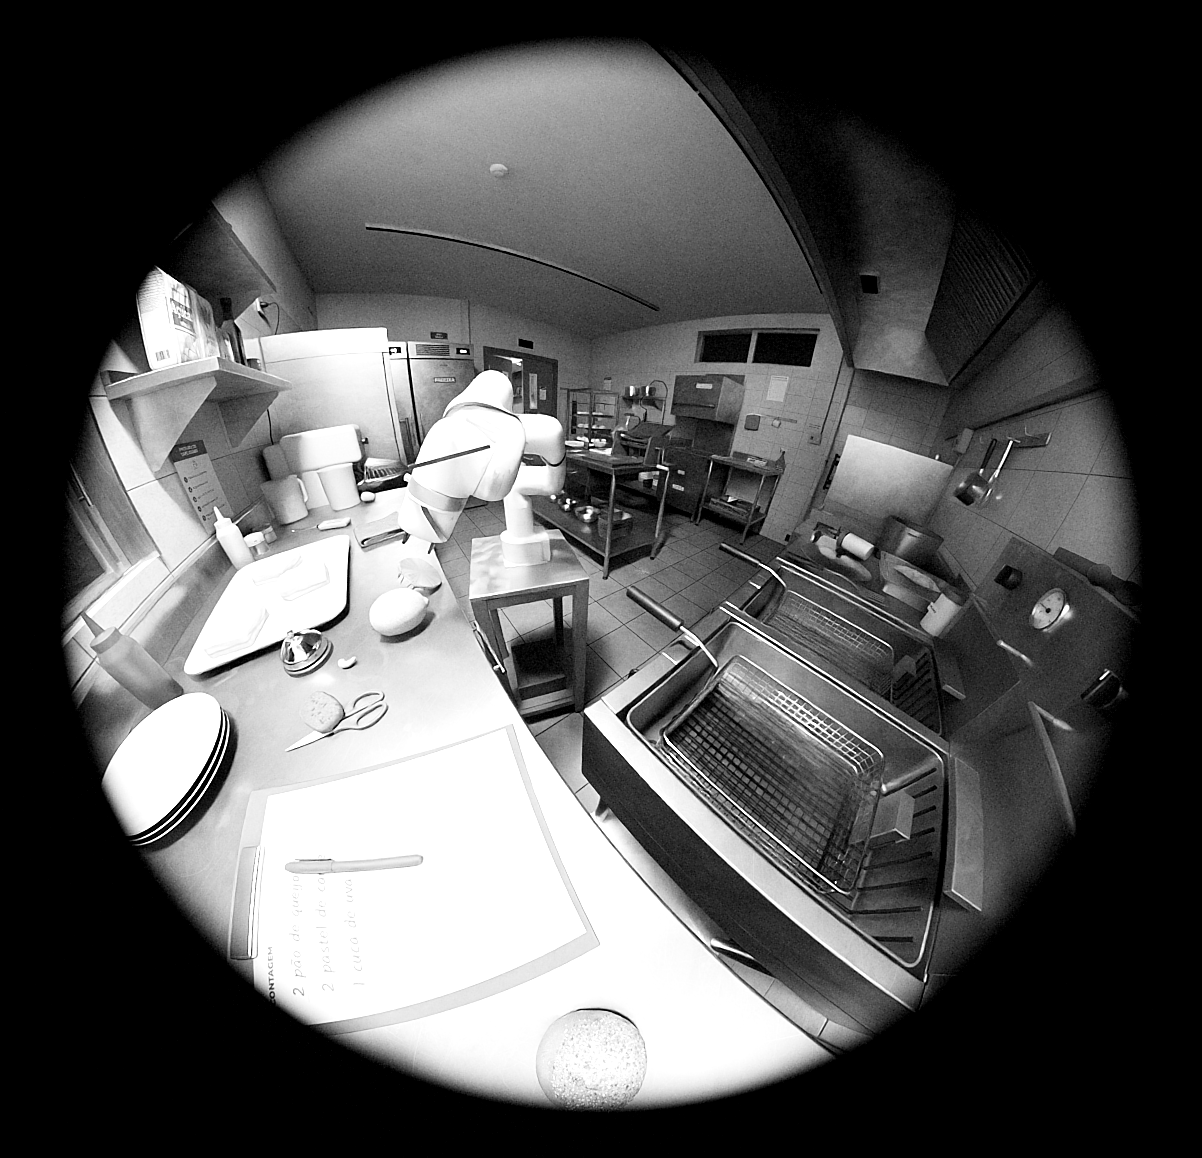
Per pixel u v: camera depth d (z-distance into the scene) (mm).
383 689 295
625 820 363
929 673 374
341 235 888
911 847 171
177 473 297
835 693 355
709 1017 72
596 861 179
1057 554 179
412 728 261
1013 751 125
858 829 216
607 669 1406
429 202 854
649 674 366
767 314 2229
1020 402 399
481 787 219
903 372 1337
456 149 531
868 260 751
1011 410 432
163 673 161
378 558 564
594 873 170
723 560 2591
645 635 1645
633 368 3912
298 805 155
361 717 257
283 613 365
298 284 1033
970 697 238
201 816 100
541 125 470
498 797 214
